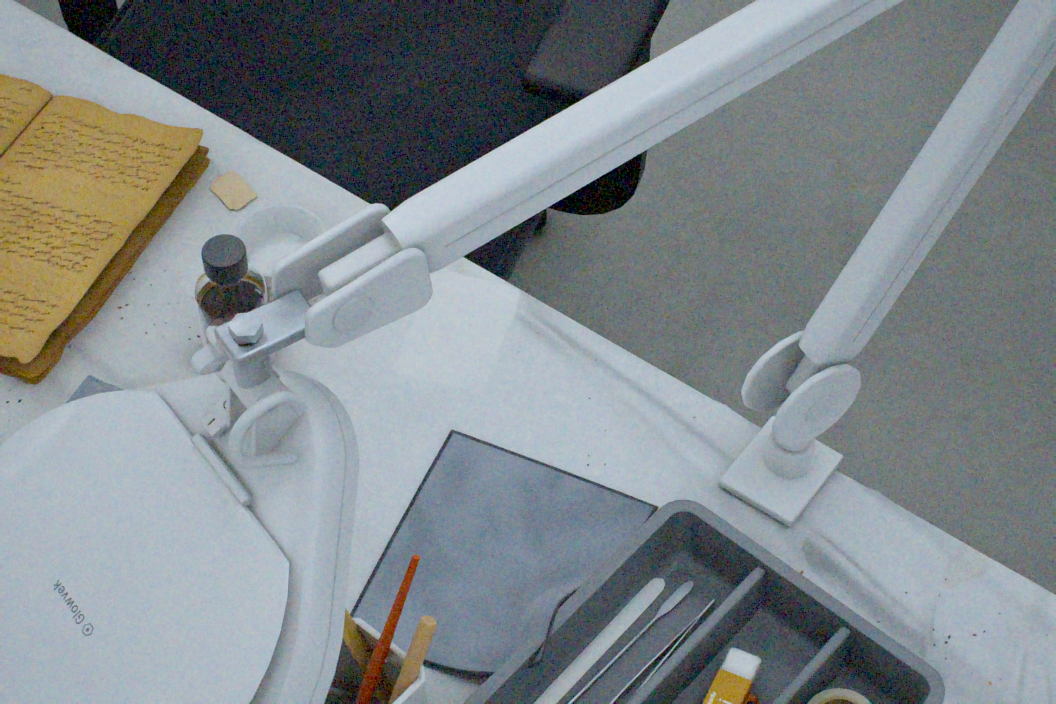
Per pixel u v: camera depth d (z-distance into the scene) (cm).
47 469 109.3
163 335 148.2
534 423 143.9
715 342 243.5
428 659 132.6
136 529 106.0
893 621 134.6
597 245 252.2
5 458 110.7
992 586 136.2
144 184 153.6
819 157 260.9
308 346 147.7
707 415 144.4
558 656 130.8
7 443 111.0
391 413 144.3
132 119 158.2
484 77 201.5
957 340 243.8
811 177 258.9
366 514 139.4
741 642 133.1
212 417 106.5
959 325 245.2
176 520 105.4
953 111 122.8
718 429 143.7
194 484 105.8
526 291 247.8
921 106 266.3
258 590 102.6
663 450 142.5
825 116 265.1
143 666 103.3
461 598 135.4
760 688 131.2
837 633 129.4
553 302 246.9
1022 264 250.8
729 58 103.7
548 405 144.8
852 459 233.7
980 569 137.0
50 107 160.0
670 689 129.2
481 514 139.2
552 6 209.4
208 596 103.3
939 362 241.9
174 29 207.5
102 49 206.6
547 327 148.8
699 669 131.4
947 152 123.3
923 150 124.5
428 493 140.1
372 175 194.1
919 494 231.0
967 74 269.7
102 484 107.7
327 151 196.9
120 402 109.3
